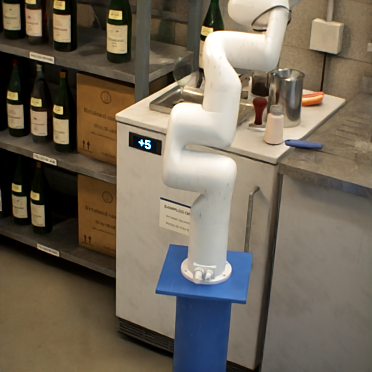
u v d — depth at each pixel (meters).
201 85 2.833
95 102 2.996
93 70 2.840
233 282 2.008
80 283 3.279
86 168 3.026
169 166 1.903
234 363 2.716
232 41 1.905
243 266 2.075
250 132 2.482
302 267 2.370
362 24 2.690
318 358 2.461
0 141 3.212
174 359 2.154
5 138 3.236
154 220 2.653
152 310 2.808
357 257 2.261
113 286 3.270
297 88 2.477
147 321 2.841
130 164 2.619
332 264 2.313
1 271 3.330
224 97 1.869
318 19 2.740
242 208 2.456
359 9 2.676
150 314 2.821
